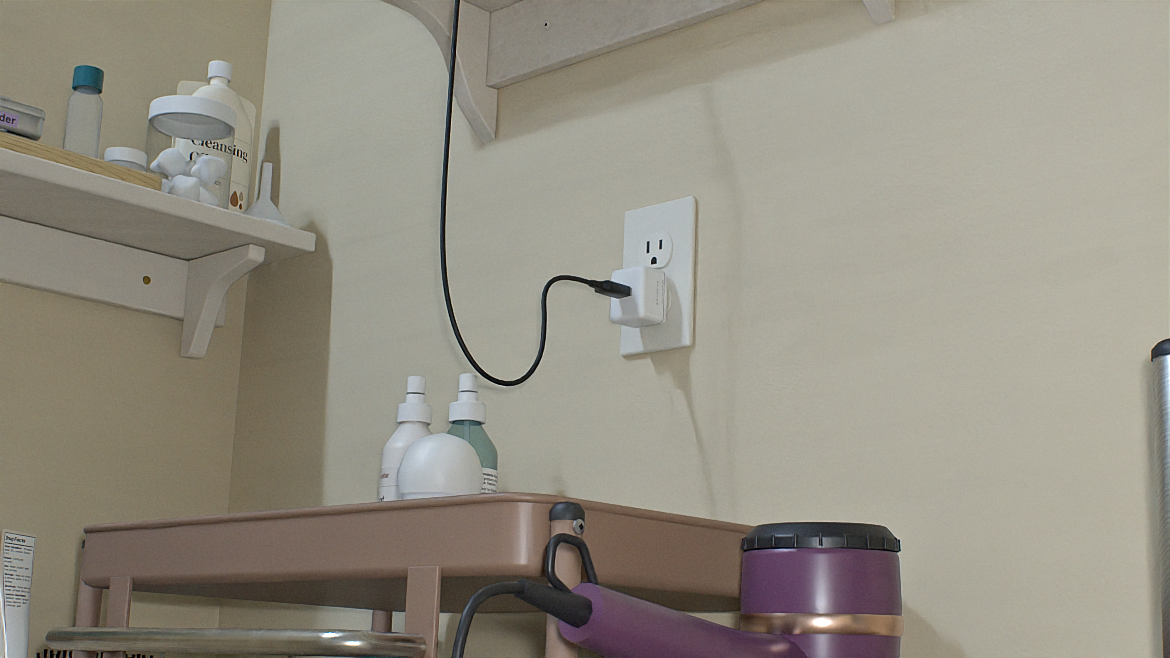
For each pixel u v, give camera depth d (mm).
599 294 1248
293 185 1573
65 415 1441
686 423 1162
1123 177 956
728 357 1146
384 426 1405
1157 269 931
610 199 1259
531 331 1295
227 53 1616
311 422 1481
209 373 1555
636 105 1258
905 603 1008
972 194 1028
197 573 974
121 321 1493
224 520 962
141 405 1497
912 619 1002
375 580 879
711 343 1159
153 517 1492
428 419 1245
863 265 1078
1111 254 953
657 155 1232
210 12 1607
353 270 1478
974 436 995
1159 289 928
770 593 805
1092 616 920
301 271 1536
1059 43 1003
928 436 1018
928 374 1027
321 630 796
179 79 1571
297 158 1576
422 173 1432
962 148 1040
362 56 1530
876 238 1074
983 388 997
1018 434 974
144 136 1535
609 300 1239
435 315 1384
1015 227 1002
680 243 1191
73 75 1488
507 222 1340
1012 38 1028
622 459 1200
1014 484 970
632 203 1241
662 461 1172
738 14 1199
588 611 699
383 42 1510
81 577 1098
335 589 985
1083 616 924
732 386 1138
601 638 700
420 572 827
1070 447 949
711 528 887
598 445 1220
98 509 1453
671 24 1230
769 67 1168
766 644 775
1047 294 978
